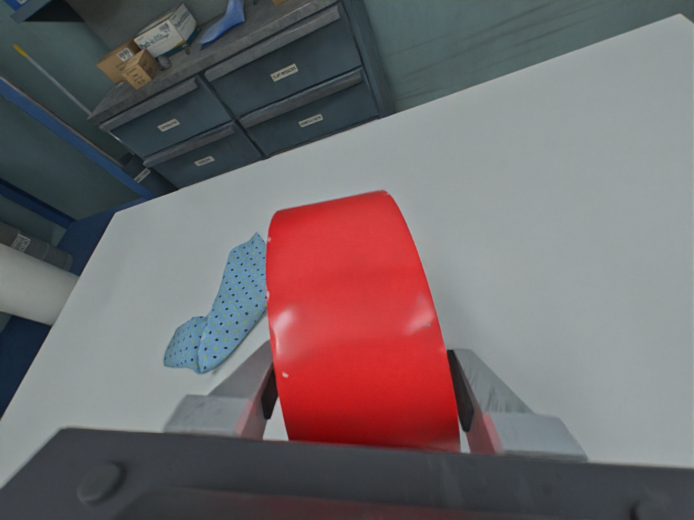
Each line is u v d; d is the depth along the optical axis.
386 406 0.084
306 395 0.084
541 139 0.361
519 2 0.870
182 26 0.821
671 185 0.280
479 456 0.056
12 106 1.117
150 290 0.507
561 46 0.962
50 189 1.177
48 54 1.006
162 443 0.059
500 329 0.274
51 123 0.821
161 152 0.967
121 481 0.052
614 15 0.892
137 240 0.609
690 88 0.321
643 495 0.050
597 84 0.370
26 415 0.466
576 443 0.068
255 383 0.088
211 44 0.761
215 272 0.466
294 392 0.084
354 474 0.054
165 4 0.873
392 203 0.111
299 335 0.086
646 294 0.246
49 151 1.198
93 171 1.337
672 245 0.256
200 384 0.370
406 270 0.091
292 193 0.493
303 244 0.101
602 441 0.213
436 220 0.360
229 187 0.577
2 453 0.443
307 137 0.911
